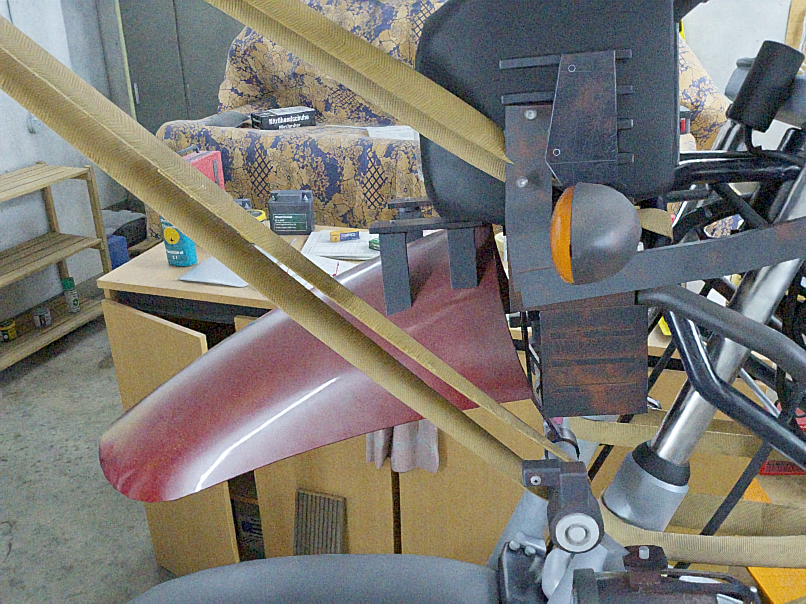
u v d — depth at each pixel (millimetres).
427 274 690
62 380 3732
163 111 5277
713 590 593
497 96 552
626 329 590
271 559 894
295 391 688
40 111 479
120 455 761
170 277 2121
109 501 2868
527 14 535
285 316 741
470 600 817
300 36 514
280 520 2272
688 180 647
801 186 581
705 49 4092
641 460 657
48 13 4024
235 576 867
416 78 535
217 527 2206
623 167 562
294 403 686
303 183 2793
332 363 683
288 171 2804
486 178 572
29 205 4106
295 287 564
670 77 547
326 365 685
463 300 664
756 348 543
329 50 508
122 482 751
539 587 838
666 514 654
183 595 859
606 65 517
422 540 2127
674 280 561
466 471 1982
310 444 683
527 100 548
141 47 5140
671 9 536
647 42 539
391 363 599
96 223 4098
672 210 2293
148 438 744
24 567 2544
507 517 2001
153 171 519
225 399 714
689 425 638
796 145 663
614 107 525
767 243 543
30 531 2713
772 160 654
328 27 513
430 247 712
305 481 2175
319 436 681
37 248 4005
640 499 651
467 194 580
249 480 2405
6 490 2934
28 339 3891
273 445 691
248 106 3270
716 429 894
